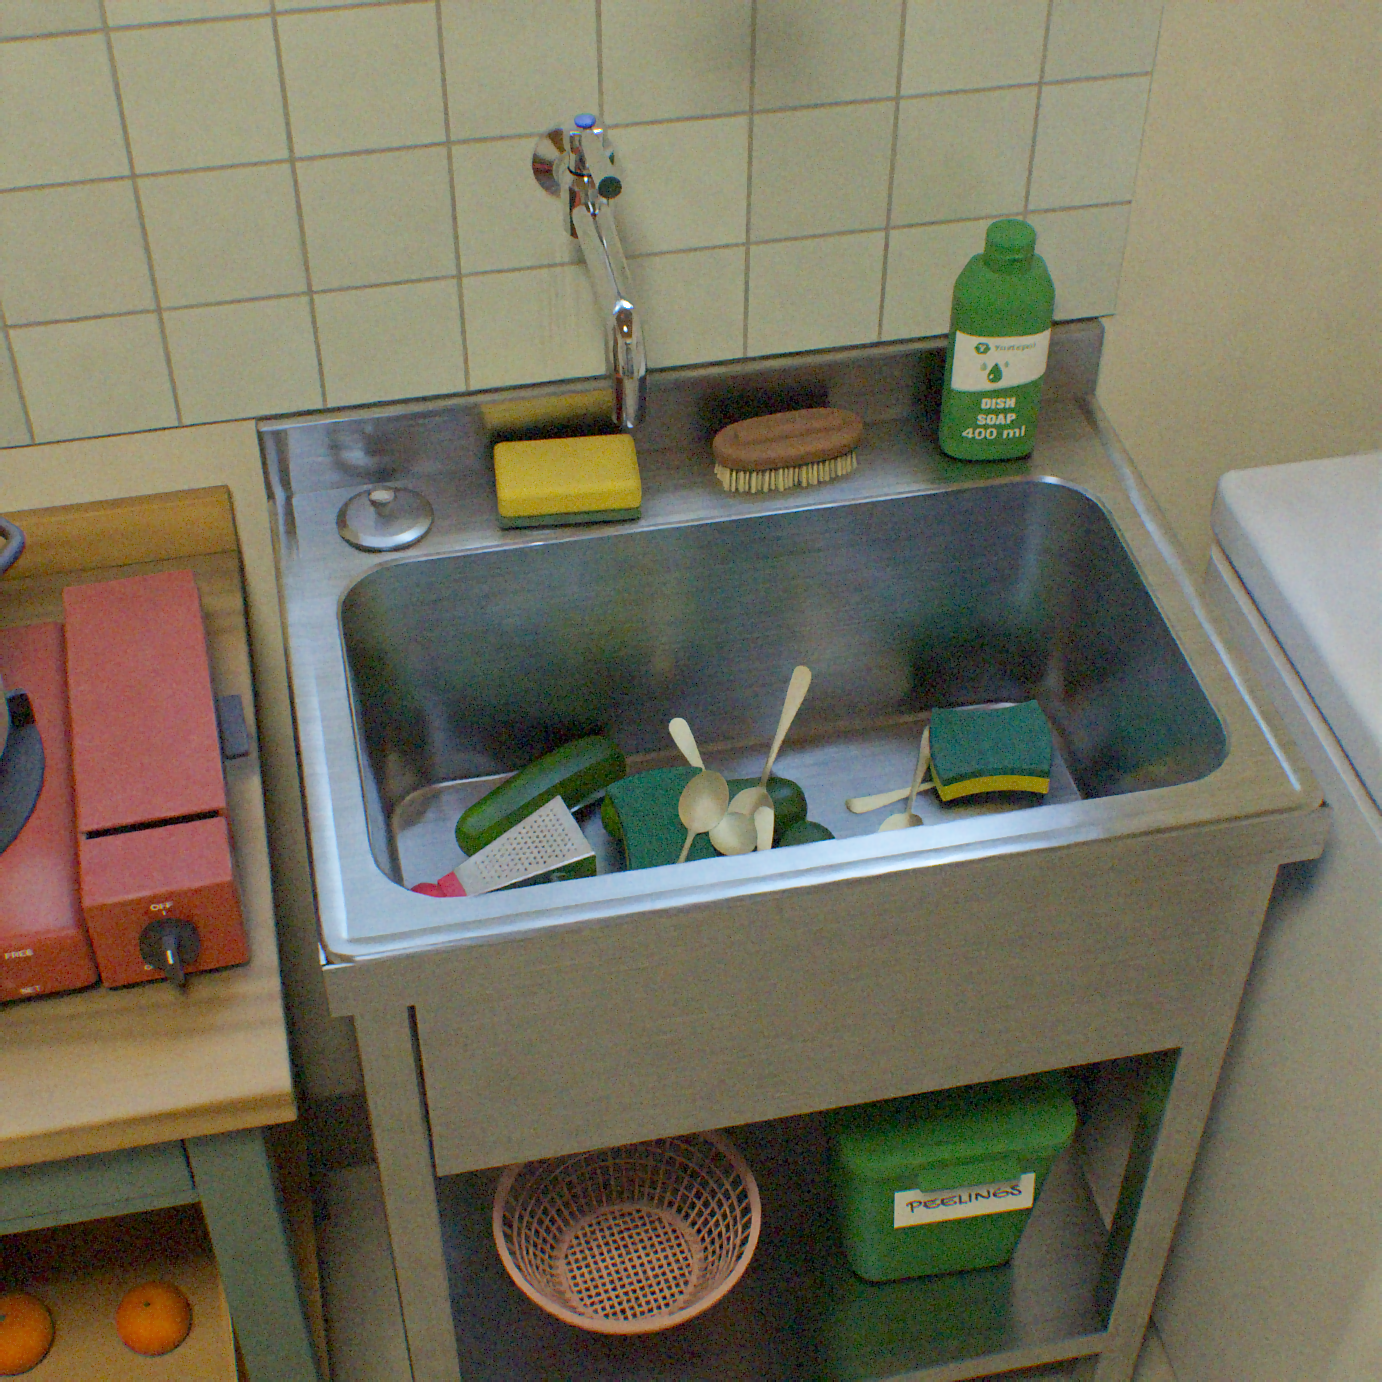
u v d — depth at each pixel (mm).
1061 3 1428
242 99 1355
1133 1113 1947
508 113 1399
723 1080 1408
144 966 1262
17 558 1282
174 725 1313
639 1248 1840
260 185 1397
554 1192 1841
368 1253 2070
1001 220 1487
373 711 1557
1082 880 1334
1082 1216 1870
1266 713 1395
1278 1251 1658
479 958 1266
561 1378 1759
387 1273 2054
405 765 1614
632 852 1537
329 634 1448
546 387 1547
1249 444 1738
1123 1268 1722
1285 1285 1653
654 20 1376
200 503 1540
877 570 1599
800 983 1355
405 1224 1472
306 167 1395
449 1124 1379
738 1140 1926
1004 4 1420
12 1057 1248
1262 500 1543
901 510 1568
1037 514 1594
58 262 1404
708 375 1560
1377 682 1407
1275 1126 1630
